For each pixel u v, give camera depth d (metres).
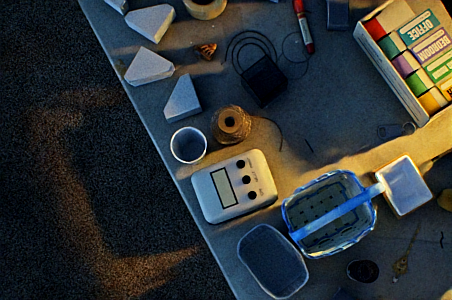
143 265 2.150
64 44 2.223
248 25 1.423
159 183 2.164
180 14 1.434
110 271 2.158
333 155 1.392
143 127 2.181
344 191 1.367
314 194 1.367
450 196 1.329
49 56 2.223
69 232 2.170
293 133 1.400
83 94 2.200
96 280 2.156
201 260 2.137
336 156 1.391
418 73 1.331
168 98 1.422
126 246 2.155
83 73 2.210
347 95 1.399
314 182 1.267
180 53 1.428
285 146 1.399
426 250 1.366
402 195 1.354
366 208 1.298
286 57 1.413
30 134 2.208
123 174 2.173
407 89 1.308
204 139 1.306
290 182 1.393
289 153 1.398
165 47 1.431
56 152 2.198
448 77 1.327
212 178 1.290
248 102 1.411
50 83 2.211
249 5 1.426
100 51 2.208
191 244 2.148
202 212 1.400
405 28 1.338
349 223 1.371
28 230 2.177
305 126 1.400
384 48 1.341
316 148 1.395
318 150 1.395
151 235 2.153
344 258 1.375
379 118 1.392
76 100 2.206
